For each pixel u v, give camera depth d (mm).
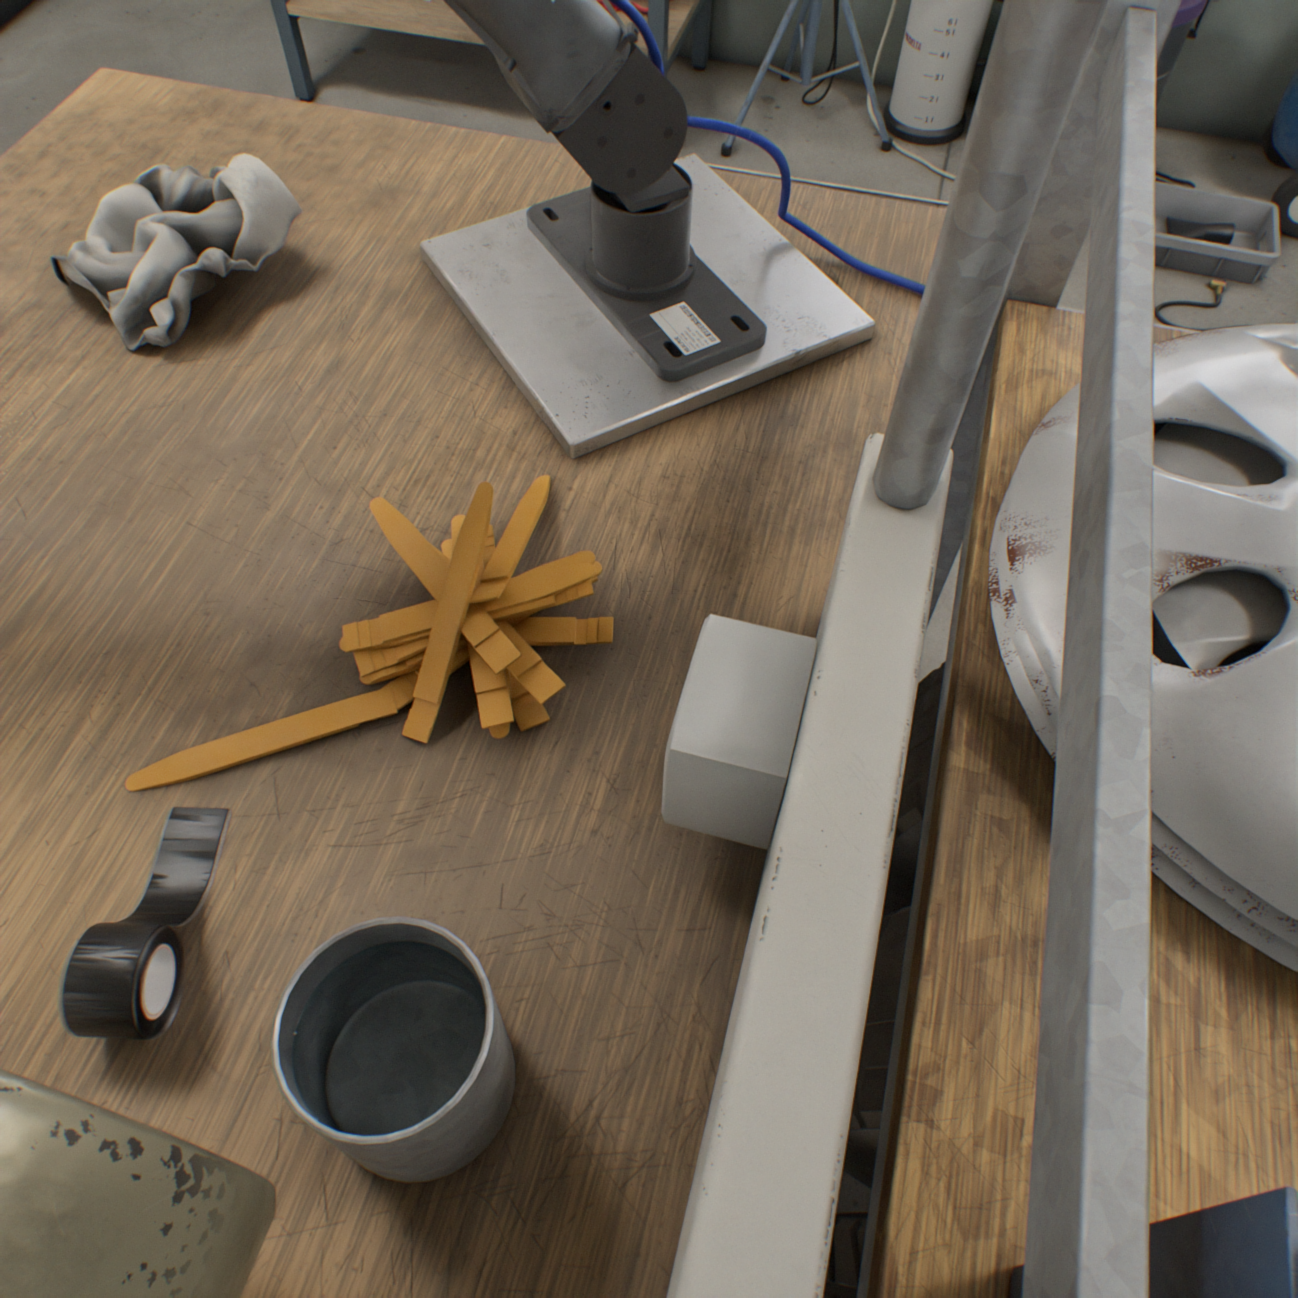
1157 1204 389
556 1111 405
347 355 650
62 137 784
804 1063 292
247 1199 259
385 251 710
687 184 601
